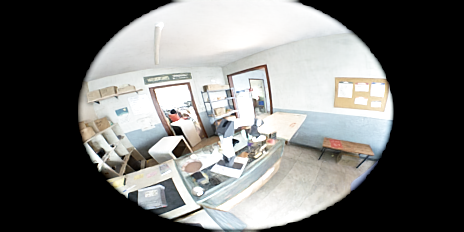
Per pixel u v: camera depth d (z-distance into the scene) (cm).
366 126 69.3
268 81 176.9
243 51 153.9
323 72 99.6
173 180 44.3
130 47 53.3
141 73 134.8
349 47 51.5
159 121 179.7
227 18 52.2
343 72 77.4
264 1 26.5
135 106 140.3
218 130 53.4
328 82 100.6
